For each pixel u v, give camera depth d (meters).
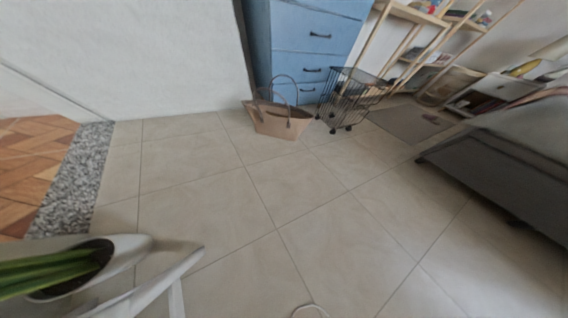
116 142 0.656
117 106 0.681
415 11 0.767
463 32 1.451
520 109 0.472
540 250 0.607
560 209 0.502
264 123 0.734
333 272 0.441
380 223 0.579
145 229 0.442
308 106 1.243
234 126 0.879
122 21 0.470
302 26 0.571
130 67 0.578
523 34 1.203
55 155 0.566
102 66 0.542
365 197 0.658
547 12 1.089
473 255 0.547
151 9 0.474
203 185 0.575
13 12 0.381
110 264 0.300
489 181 0.624
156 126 0.771
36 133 0.623
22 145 0.574
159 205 0.497
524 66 1.172
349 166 0.788
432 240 0.563
